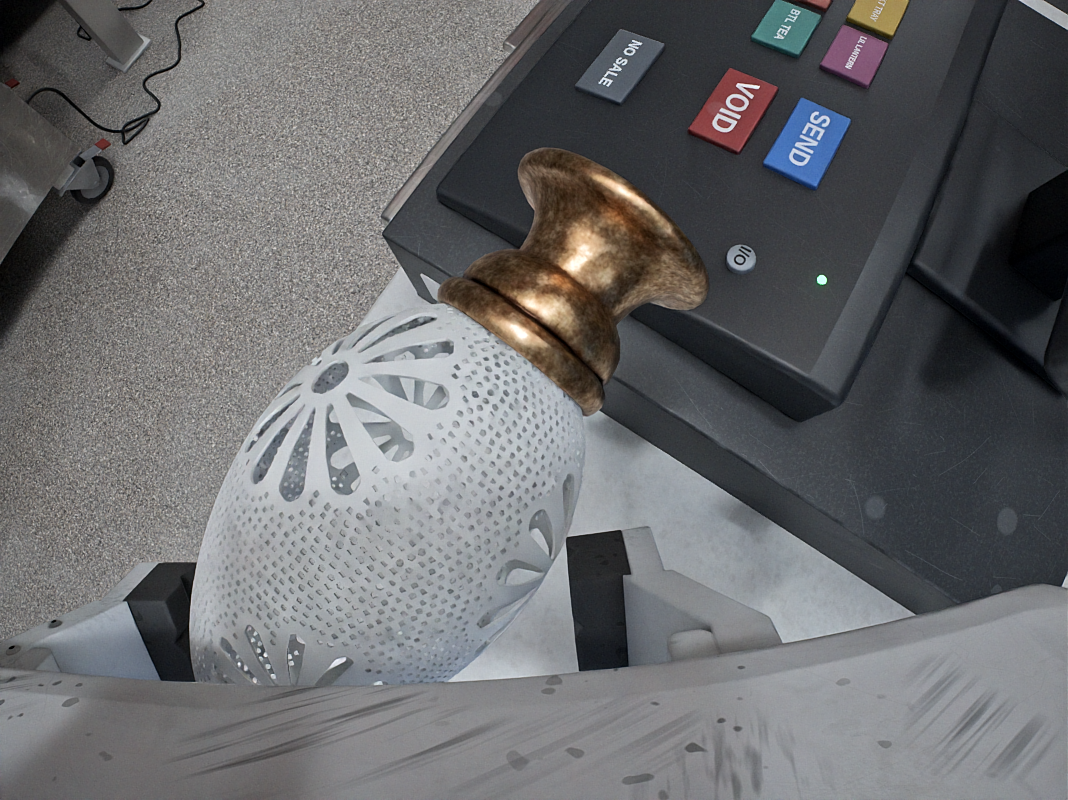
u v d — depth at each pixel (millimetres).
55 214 1423
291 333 1339
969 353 309
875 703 51
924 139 276
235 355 1334
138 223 1404
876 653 57
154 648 102
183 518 1274
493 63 1445
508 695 61
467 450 86
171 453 1300
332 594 82
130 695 62
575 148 311
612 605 97
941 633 57
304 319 1343
